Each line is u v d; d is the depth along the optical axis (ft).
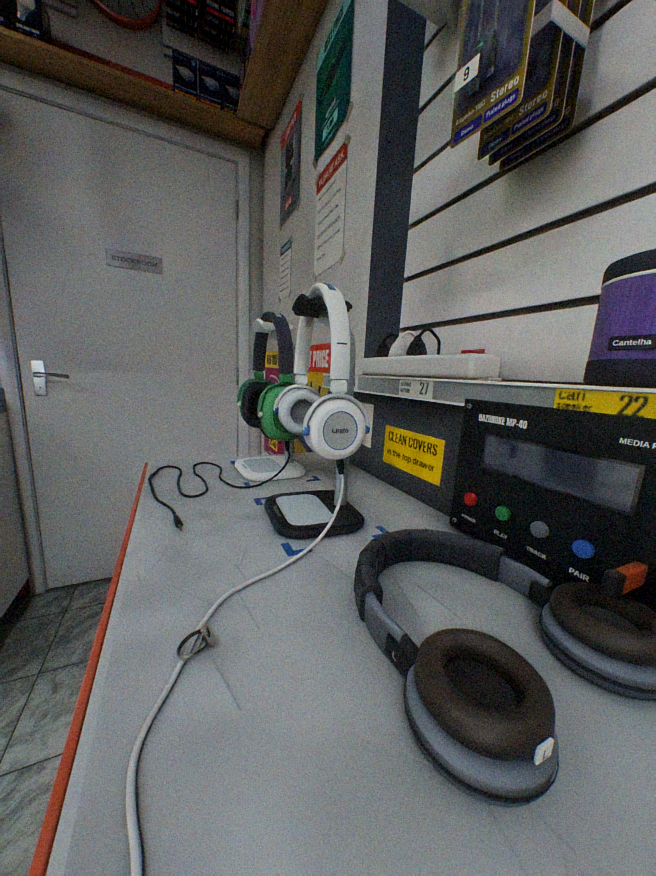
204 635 0.687
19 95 4.035
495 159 1.422
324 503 1.465
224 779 0.490
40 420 4.729
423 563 1.094
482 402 1.175
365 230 2.663
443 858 0.420
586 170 1.253
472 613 0.869
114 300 4.828
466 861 0.419
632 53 1.119
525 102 1.227
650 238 1.094
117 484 5.307
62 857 0.404
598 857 0.429
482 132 1.397
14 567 4.542
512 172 1.520
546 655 0.746
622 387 0.819
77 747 0.523
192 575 0.966
